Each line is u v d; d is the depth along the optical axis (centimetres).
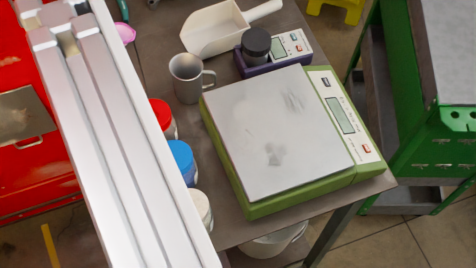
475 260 180.7
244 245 145.6
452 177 147.7
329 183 86.4
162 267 14.9
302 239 159.7
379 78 168.6
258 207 83.9
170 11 107.4
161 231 14.5
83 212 181.8
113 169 16.0
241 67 99.2
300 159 85.1
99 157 15.4
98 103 16.8
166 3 108.2
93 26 17.1
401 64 133.2
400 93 133.9
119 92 16.2
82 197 172.9
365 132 93.2
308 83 90.8
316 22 217.4
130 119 15.9
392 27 140.4
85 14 17.3
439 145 128.6
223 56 103.7
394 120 162.8
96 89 16.4
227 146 85.5
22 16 17.3
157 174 15.2
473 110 110.2
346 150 86.1
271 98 89.3
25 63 106.6
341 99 95.0
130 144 15.5
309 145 86.2
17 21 96.3
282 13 108.4
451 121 108.9
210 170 94.1
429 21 125.4
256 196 82.4
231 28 106.0
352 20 215.2
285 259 157.1
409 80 127.5
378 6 158.8
